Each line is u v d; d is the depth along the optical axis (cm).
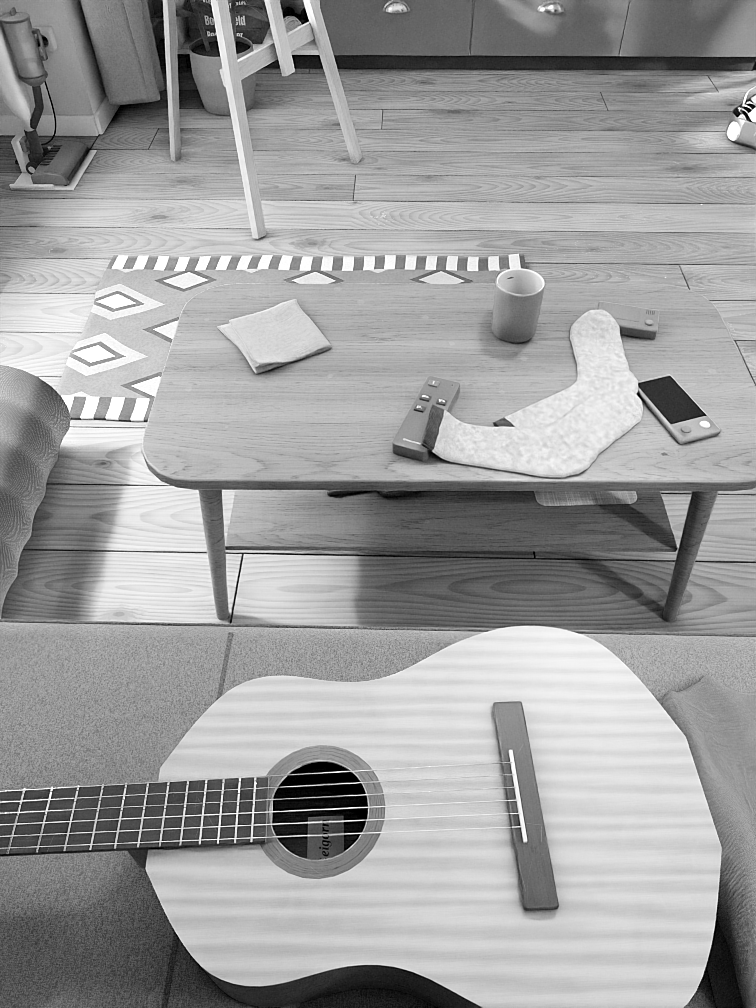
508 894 62.8
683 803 67.5
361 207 245.4
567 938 60.6
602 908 62.0
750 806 74.5
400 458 111.4
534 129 283.2
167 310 207.5
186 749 71.2
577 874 63.7
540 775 69.3
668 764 69.8
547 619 142.7
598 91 306.3
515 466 109.2
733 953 64.1
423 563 151.5
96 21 258.7
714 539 155.1
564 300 137.5
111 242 232.0
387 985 65.4
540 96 303.3
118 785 68.4
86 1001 66.2
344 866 64.3
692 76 316.2
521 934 60.8
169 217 241.8
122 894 71.8
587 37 306.1
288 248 229.3
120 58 268.2
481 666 76.6
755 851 69.7
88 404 181.7
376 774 69.5
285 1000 64.0
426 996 64.4
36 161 258.2
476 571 150.1
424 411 115.0
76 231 236.4
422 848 65.2
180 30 314.7
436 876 63.7
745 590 146.8
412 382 122.7
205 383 122.8
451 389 118.3
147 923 70.1
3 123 278.6
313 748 71.1
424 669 76.4
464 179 257.6
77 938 69.4
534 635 78.9
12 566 138.3
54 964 68.0
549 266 222.1
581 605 144.7
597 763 70.0
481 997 58.0
